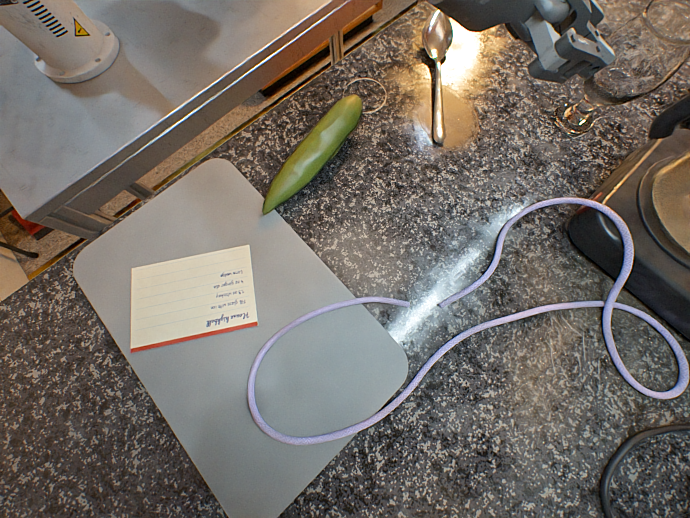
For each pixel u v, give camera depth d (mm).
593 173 286
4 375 238
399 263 261
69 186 333
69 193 338
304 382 230
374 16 1623
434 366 236
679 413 224
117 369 238
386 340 238
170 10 412
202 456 216
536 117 306
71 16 338
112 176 363
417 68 328
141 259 261
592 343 240
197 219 272
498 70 325
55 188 330
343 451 219
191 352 237
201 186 282
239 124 1419
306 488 213
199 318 244
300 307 247
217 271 255
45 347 244
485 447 219
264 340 239
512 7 158
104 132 352
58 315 251
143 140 358
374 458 218
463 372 234
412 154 295
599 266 258
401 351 236
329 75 326
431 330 244
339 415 223
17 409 230
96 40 371
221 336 241
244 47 390
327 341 239
